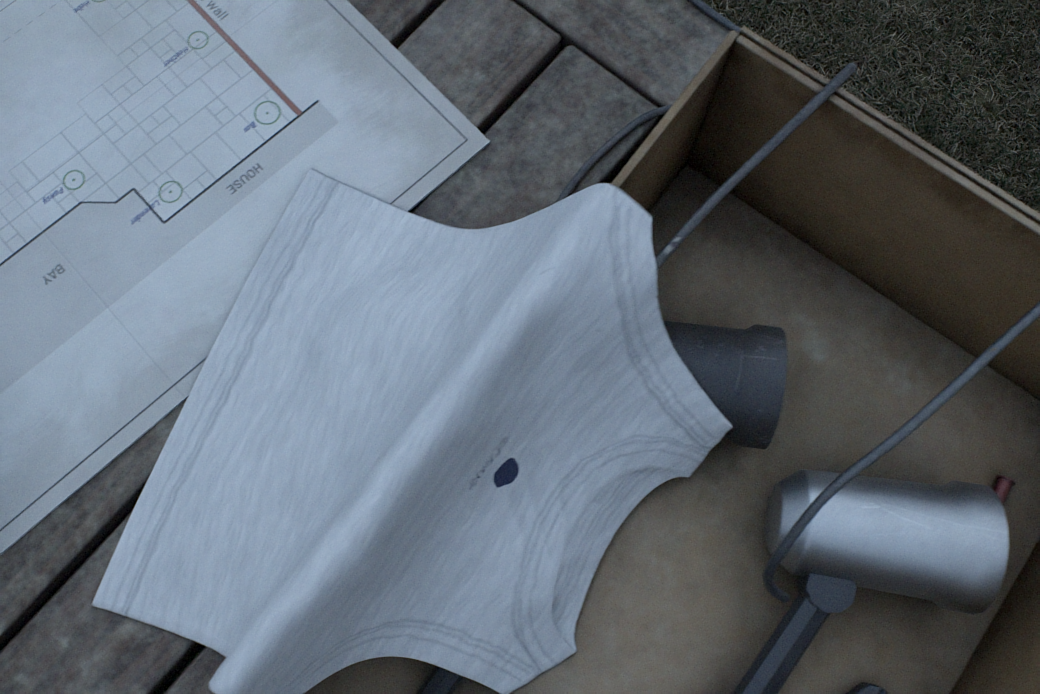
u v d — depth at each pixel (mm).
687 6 489
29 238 448
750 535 412
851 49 1313
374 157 462
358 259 444
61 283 442
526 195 460
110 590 405
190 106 468
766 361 375
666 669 397
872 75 1313
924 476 420
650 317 356
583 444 381
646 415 383
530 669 392
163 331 437
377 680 395
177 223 451
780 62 355
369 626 347
